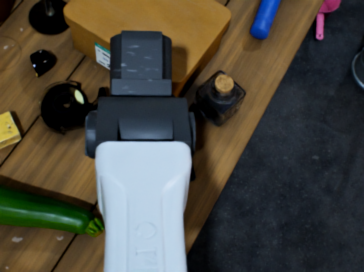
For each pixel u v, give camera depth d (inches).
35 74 30.20
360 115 66.74
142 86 16.79
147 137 14.25
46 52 29.91
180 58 27.41
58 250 26.11
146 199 12.30
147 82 16.82
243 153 62.92
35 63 29.38
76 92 28.97
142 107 14.63
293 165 62.88
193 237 27.04
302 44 70.61
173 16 28.52
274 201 60.70
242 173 61.81
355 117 66.55
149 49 16.96
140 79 16.81
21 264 25.65
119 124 14.20
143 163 13.13
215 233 58.43
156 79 16.86
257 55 32.23
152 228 11.72
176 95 28.64
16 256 25.79
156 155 13.36
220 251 57.63
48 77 30.20
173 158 13.33
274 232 59.13
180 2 28.97
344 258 58.62
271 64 32.05
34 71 30.28
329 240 59.34
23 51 30.77
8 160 27.84
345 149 64.47
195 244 57.69
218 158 29.06
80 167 28.06
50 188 27.41
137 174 12.85
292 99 66.79
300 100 66.84
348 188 62.29
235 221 59.24
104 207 12.77
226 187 60.87
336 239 59.47
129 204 12.16
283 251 58.30
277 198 60.90
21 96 29.52
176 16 28.54
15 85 29.78
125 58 16.85
